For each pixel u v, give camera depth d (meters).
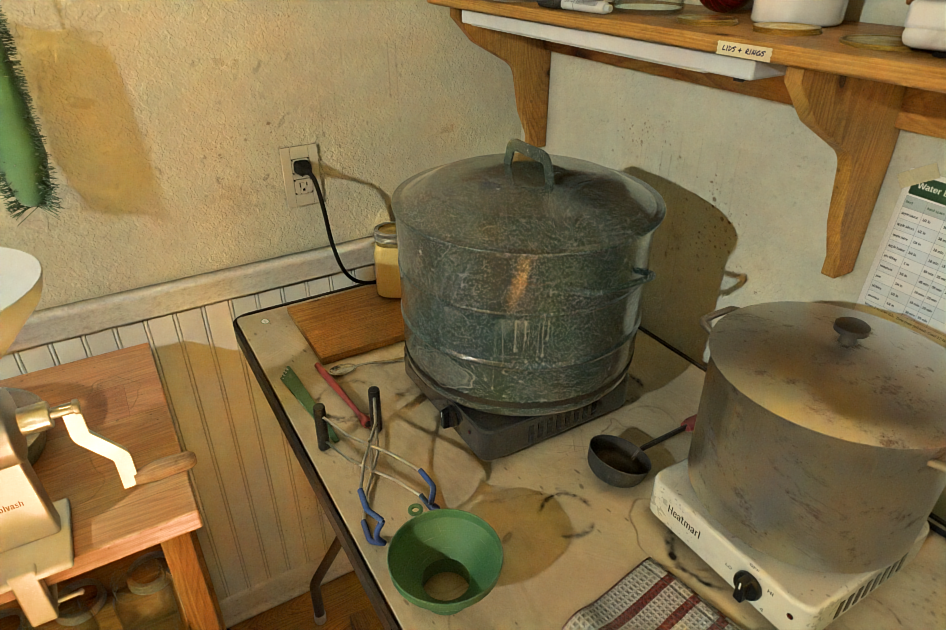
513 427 0.864
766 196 0.933
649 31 0.737
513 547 0.769
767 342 0.654
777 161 0.904
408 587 0.676
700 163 1.020
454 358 0.824
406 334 0.917
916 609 0.697
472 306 0.769
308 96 1.153
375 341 1.129
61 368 1.089
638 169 1.141
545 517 0.808
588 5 0.848
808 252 0.899
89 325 1.123
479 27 1.160
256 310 1.254
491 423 0.863
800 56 0.593
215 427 1.352
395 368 1.086
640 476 0.818
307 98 1.154
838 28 0.711
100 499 0.837
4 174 0.908
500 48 1.200
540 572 0.739
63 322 1.095
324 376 1.051
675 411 0.986
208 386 1.301
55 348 1.118
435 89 1.272
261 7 1.052
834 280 0.877
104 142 1.023
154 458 0.902
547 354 0.789
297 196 1.220
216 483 1.416
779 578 0.655
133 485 0.809
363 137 1.240
